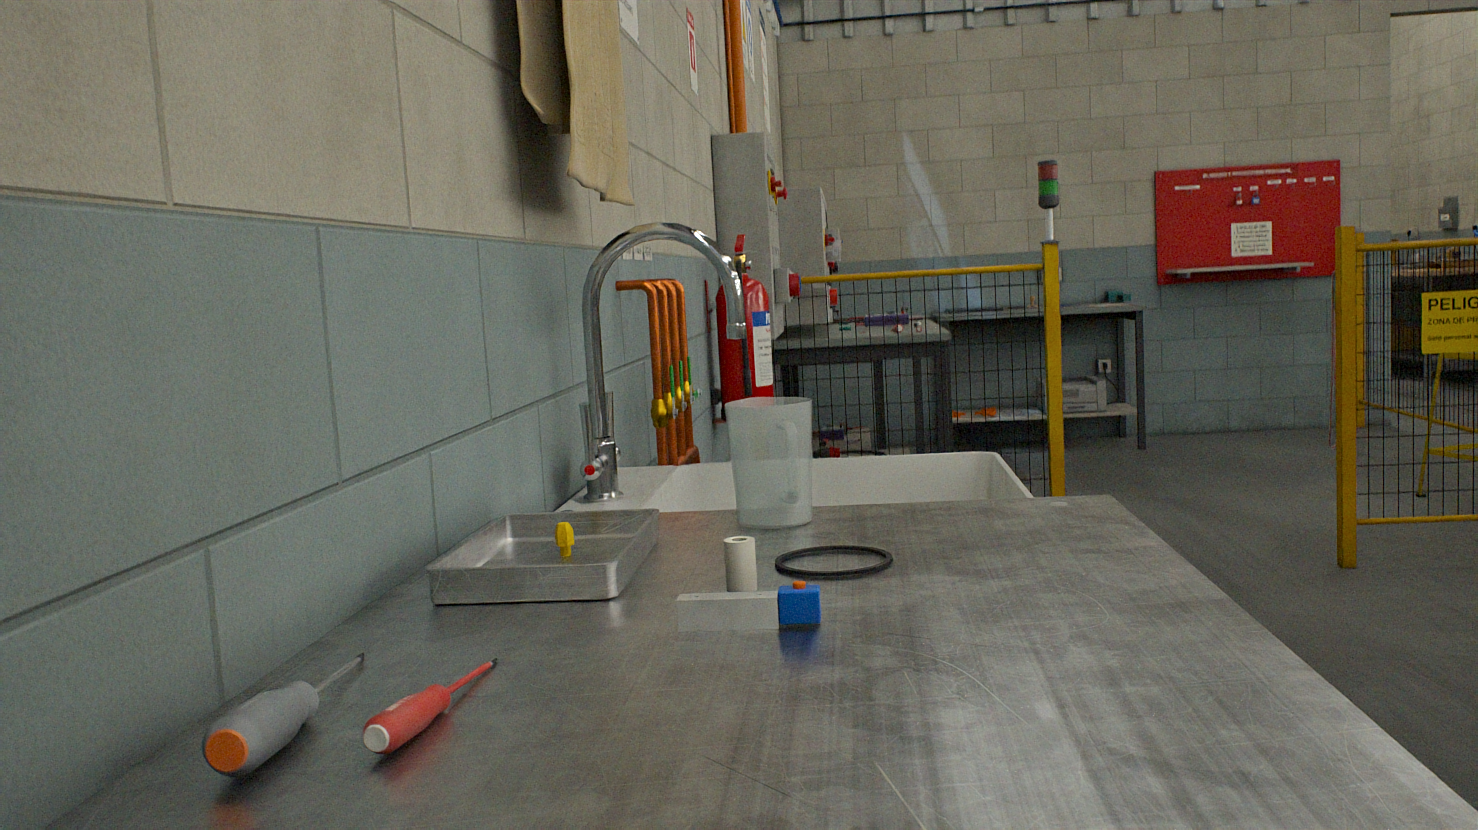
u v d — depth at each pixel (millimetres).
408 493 1085
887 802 562
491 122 1395
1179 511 5482
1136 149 7648
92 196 651
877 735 644
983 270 4374
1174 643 767
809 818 550
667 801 577
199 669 733
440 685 718
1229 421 7779
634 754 637
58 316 618
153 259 705
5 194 583
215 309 771
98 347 650
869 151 7798
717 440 3484
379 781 621
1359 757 581
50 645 600
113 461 658
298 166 897
